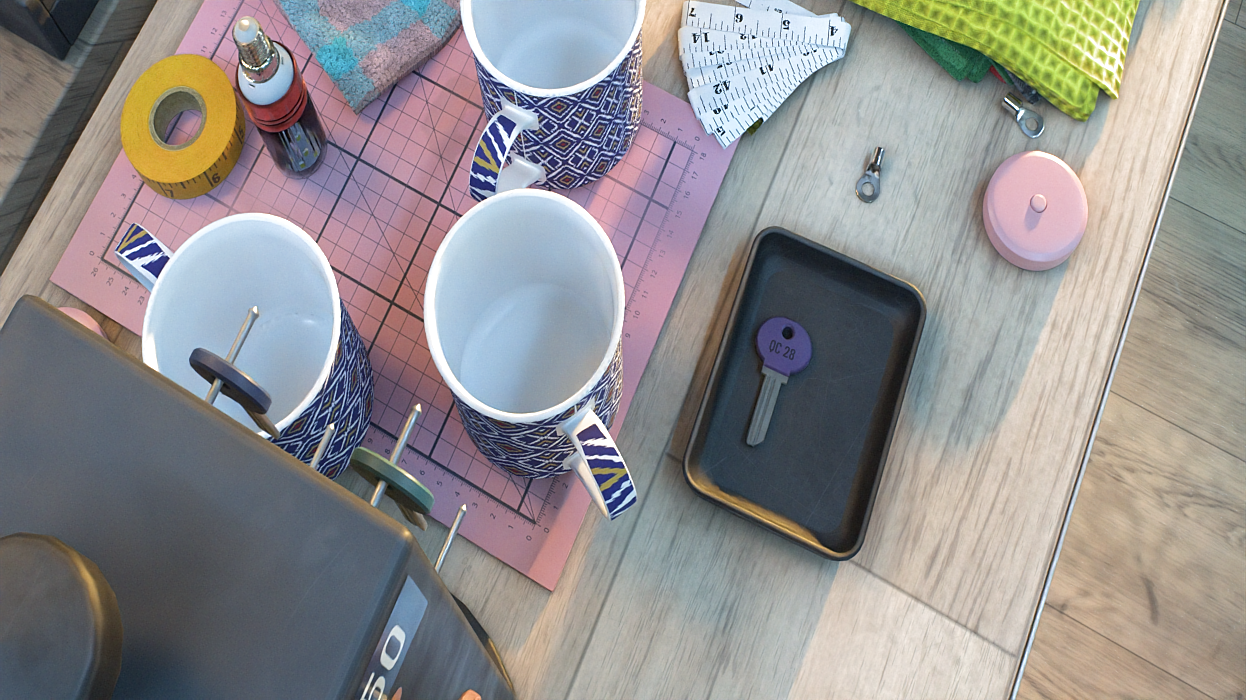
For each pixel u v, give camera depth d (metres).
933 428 0.596
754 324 0.612
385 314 0.622
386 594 0.298
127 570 0.301
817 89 0.651
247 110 0.598
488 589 0.584
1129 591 1.479
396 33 0.657
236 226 0.543
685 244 0.626
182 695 0.292
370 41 0.651
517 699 0.569
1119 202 0.625
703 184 0.635
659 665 0.570
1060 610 1.477
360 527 0.301
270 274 0.582
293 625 0.295
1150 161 0.631
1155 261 1.597
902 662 0.566
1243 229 1.604
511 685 0.565
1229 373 1.550
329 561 0.299
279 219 0.540
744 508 0.582
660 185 0.636
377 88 0.646
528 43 0.654
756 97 0.644
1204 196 1.619
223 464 0.307
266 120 0.594
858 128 0.644
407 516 0.410
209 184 0.642
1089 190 0.628
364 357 0.585
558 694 0.569
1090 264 0.617
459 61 0.662
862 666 0.566
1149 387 1.550
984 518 0.583
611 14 0.632
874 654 0.567
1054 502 0.584
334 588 0.297
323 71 0.664
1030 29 0.623
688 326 0.617
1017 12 0.622
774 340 0.603
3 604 0.264
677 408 0.605
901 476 0.590
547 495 0.592
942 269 0.619
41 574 0.266
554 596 0.582
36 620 0.262
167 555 0.302
